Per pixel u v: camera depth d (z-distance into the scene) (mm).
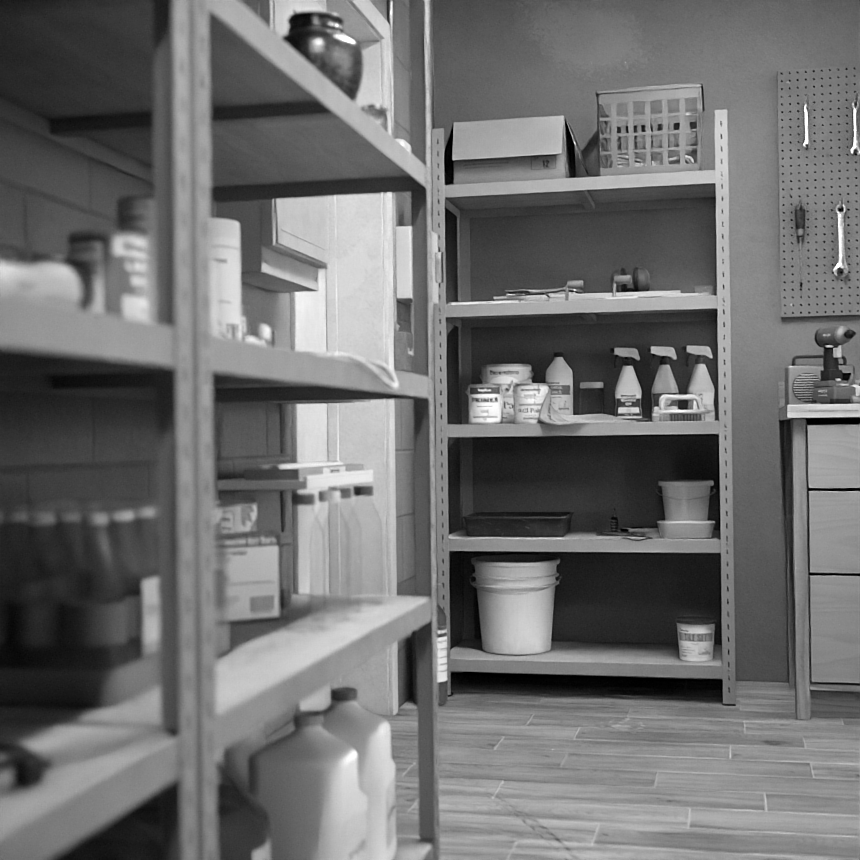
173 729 1319
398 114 4105
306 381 1688
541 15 4534
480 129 4192
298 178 2424
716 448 4395
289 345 3051
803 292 4311
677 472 4423
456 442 4592
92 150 2093
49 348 1048
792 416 3741
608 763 3296
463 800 2975
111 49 1613
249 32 1502
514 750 3444
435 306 4184
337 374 1823
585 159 4498
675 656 4160
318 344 3845
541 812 2873
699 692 4189
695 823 2778
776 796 2977
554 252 4520
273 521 2927
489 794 3023
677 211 4428
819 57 4329
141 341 1214
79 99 1847
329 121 1992
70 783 1115
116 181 2194
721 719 3788
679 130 4072
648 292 4277
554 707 3984
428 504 2407
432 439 2388
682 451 4420
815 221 4304
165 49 1327
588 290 4493
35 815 1022
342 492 2190
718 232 3990
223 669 1661
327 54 2006
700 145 4064
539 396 4149
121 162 2193
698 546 4001
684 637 4075
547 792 3034
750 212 4375
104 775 1140
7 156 1862
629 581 4457
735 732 3623
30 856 1009
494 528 4208
